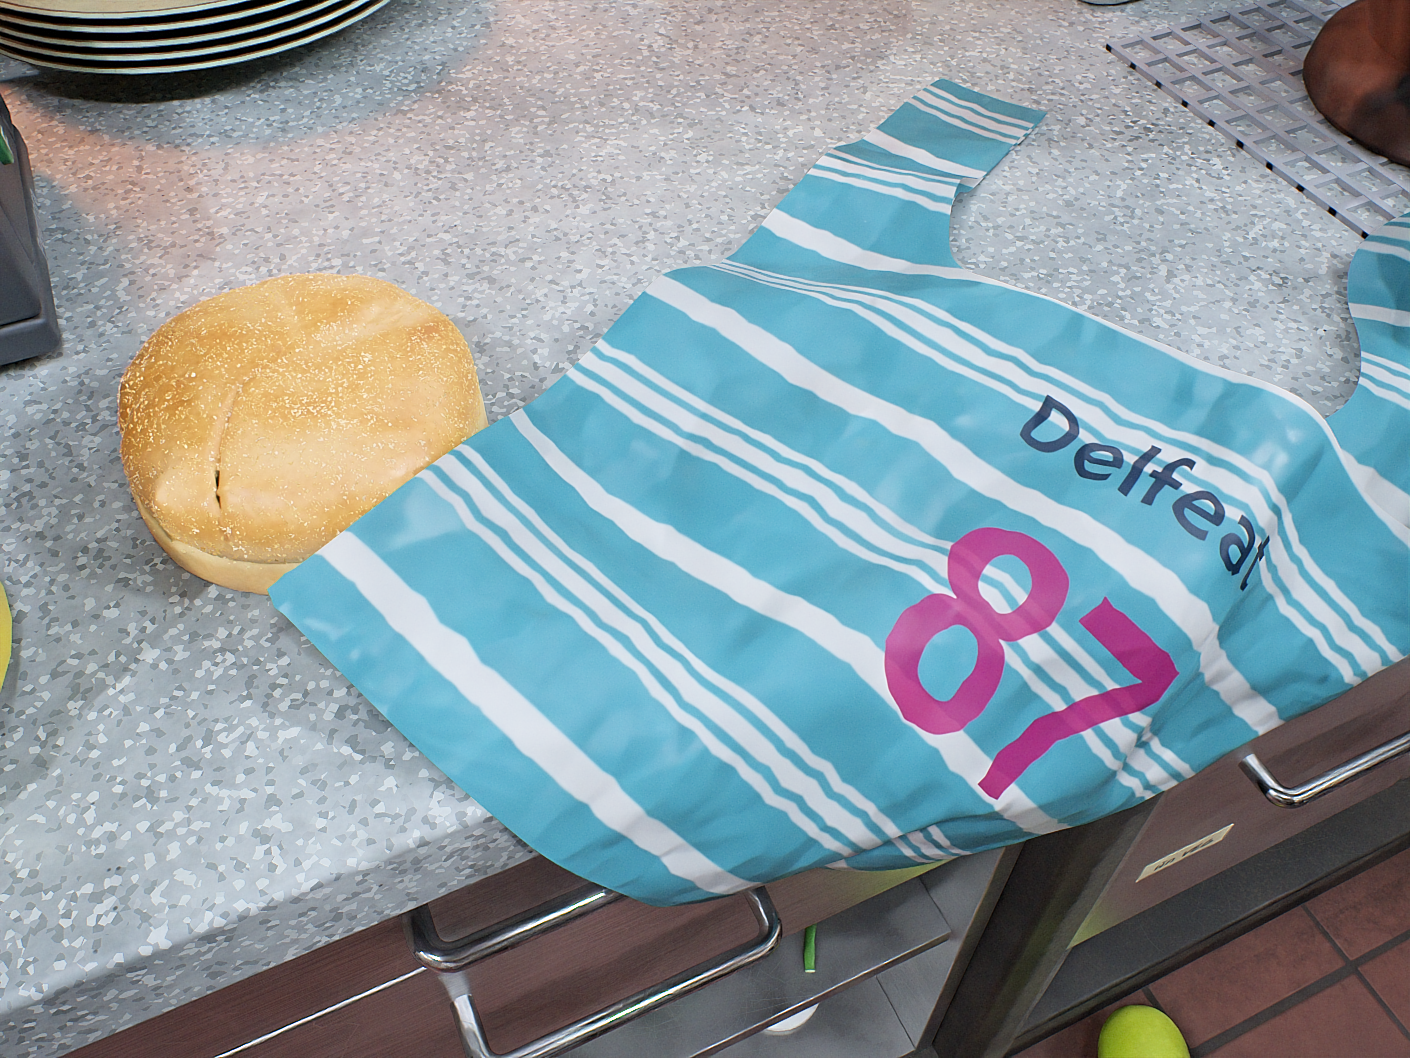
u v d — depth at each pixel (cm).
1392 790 122.1
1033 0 60.1
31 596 36.4
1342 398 41.8
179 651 35.1
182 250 47.3
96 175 50.6
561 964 50.8
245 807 31.9
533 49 57.1
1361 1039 114.2
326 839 31.3
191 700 34.1
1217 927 113.0
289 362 35.8
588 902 38.9
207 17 50.6
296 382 35.3
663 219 48.5
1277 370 42.7
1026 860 75.4
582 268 46.5
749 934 58.3
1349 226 48.0
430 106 54.0
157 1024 39.6
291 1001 42.6
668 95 54.5
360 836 31.4
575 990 53.7
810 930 85.4
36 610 36.1
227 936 30.7
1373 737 93.3
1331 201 48.7
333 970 42.3
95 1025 31.0
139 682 34.4
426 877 33.0
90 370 42.9
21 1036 29.9
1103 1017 115.5
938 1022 100.4
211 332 36.5
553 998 53.2
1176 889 102.2
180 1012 39.7
